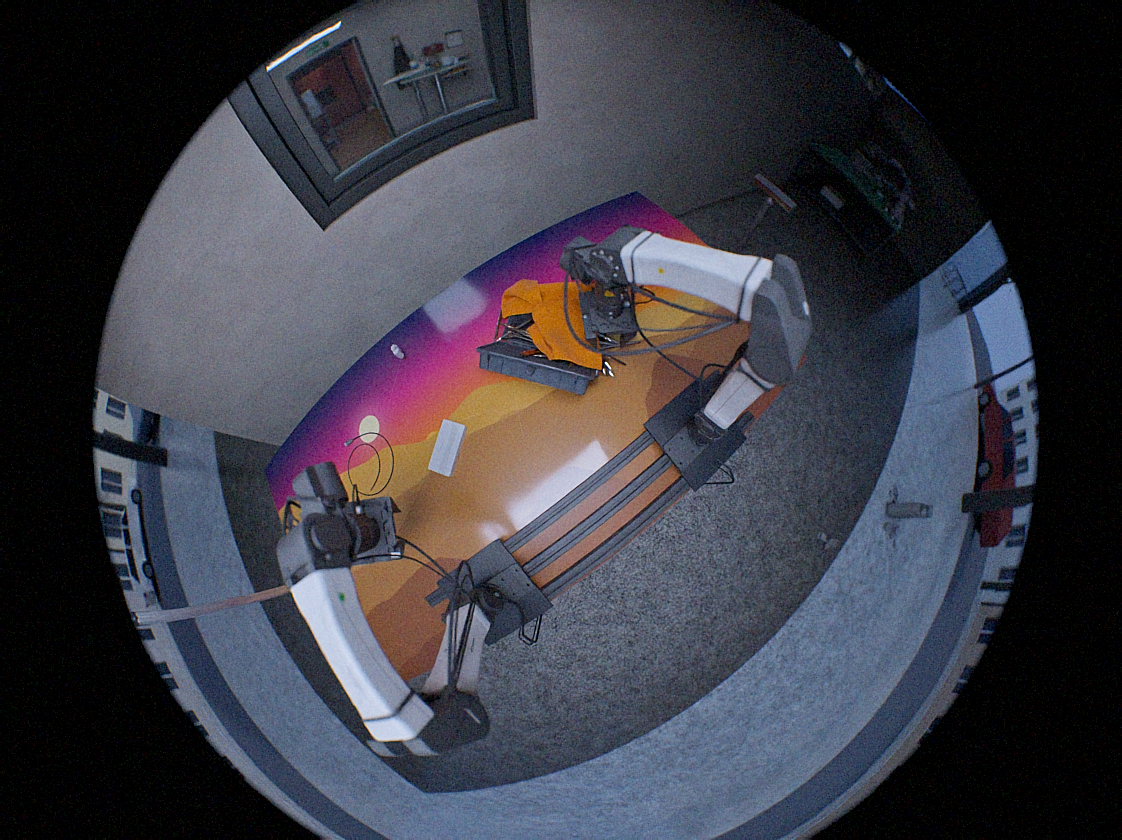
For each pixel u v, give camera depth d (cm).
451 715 18.7
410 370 71.0
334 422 68.6
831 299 164.0
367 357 72.1
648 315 73.4
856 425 144.3
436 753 12.8
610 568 132.4
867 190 108.6
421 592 60.7
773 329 23.4
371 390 70.2
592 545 63.1
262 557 127.6
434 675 26.7
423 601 60.2
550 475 66.1
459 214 85.5
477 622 40.4
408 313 111.8
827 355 153.8
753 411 68.6
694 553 132.9
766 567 129.9
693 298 74.6
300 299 64.9
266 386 75.2
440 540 63.2
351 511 36.1
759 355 27.7
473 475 66.1
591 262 38.3
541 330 63.2
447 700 21.2
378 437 67.8
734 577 129.7
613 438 67.5
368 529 31.7
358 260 72.4
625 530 60.8
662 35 29.6
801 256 171.7
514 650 123.9
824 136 112.8
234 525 130.6
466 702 22.1
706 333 29.1
